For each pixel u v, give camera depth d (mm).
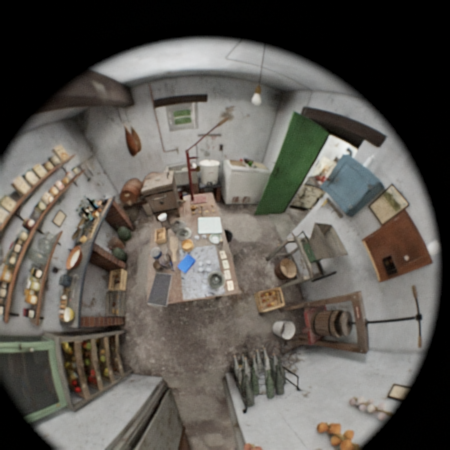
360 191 299
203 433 708
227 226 1964
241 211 2123
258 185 1713
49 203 382
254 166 1428
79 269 792
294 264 1461
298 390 474
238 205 2196
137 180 1581
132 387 779
